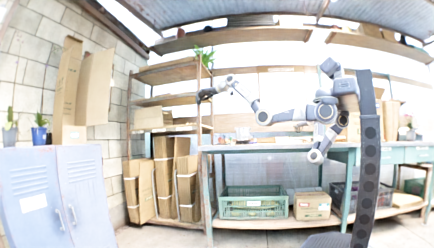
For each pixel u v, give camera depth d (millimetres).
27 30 441
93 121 934
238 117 2068
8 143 384
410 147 1057
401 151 1076
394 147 1086
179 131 2176
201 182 1609
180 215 1863
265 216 1438
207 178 1326
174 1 1510
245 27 1615
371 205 685
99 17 1108
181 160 1669
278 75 1966
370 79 665
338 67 797
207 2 1634
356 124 1183
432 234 867
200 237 1583
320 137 1082
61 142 743
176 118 2173
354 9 1478
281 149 1243
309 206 1342
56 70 842
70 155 746
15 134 432
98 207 937
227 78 933
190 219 1693
